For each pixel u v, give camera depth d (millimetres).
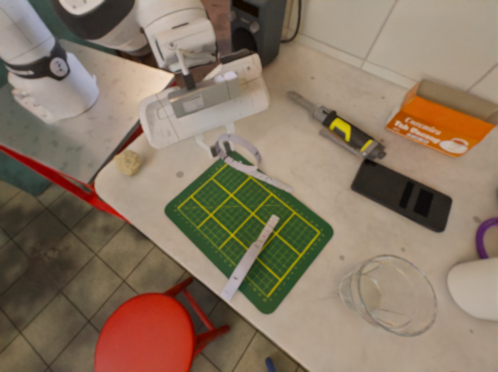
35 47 462
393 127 444
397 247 361
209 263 354
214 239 366
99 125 581
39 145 557
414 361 299
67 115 586
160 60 296
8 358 922
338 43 521
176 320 586
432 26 407
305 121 468
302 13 520
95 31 283
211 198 395
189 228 374
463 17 377
